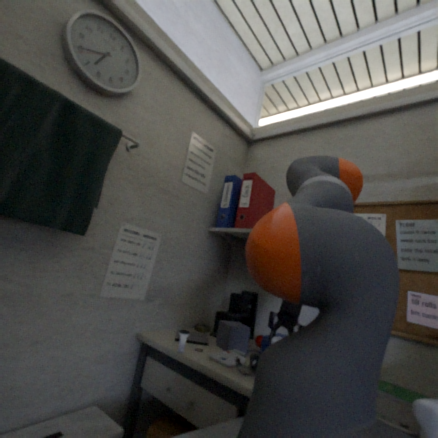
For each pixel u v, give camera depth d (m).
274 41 1.910
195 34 1.454
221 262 1.575
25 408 0.789
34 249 0.820
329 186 0.556
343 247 0.358
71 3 0.932
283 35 1.715
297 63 1.839
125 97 1.092
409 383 0.965
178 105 1.333
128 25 1.096
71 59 0.899
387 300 0.345
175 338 1.043
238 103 1.780
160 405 1.184
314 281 0.366
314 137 1.556
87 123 0.878
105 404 0.984
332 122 1.489
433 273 1.015
